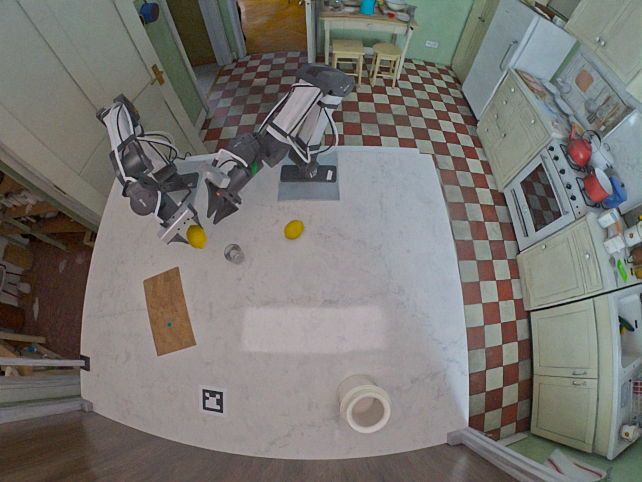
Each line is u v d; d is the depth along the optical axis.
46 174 0.622
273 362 0.667
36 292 1.549
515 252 1.742
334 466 0.514
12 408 0.246
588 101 1.029
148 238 0.800
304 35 2.924
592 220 0.907
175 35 1.376
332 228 0.813
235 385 0.638
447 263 0.771
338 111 2.247
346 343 0.688
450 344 0.679
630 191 0.831
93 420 0.483
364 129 2.160
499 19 1.306
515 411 1.284
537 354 1.305
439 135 2.165
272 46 2.799
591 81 0.942
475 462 0.405
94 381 0.595
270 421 0.602
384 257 0.779
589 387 0.763
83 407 0.521
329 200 0.846
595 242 0.887
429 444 0.566
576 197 1.050
